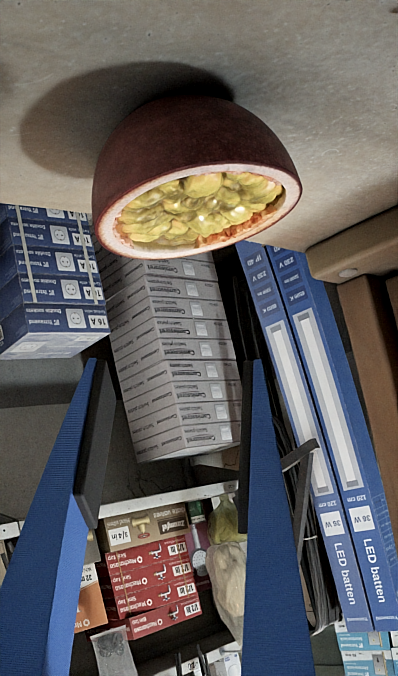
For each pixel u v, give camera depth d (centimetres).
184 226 17.2
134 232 16.7
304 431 168.4
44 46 12.1
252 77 14.8
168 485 211.3
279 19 12.5
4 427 174.7
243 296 224.9
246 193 15.5
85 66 13.1
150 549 170.9
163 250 18.4
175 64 13.8
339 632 192.8
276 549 11.2
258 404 12.4
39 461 181.1
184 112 13.6
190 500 179.7
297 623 10.6
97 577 160.5
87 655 185.6
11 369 177.4
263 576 11.0
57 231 153.4
